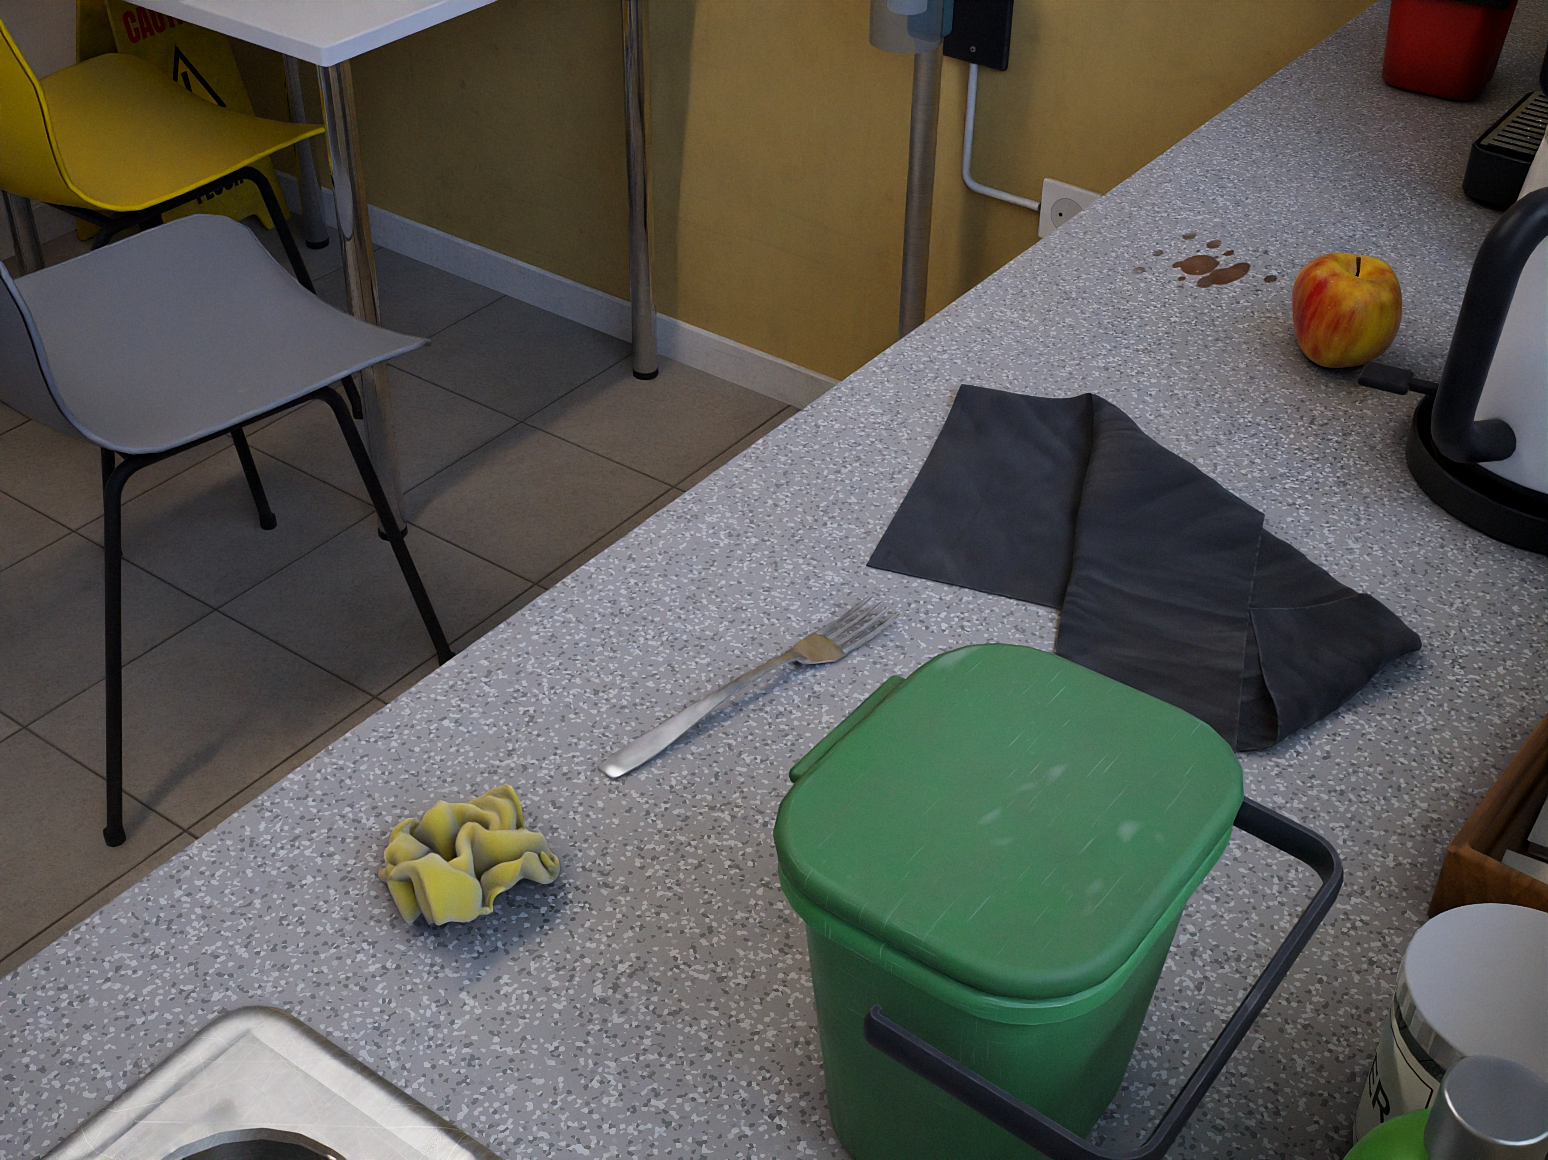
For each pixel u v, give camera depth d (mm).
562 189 3016
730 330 2942
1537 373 1021
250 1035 761
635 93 2701
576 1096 742
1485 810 817
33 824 2153
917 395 1183
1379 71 1643
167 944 803
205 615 2477
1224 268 1330
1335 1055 764
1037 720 683
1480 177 1403
